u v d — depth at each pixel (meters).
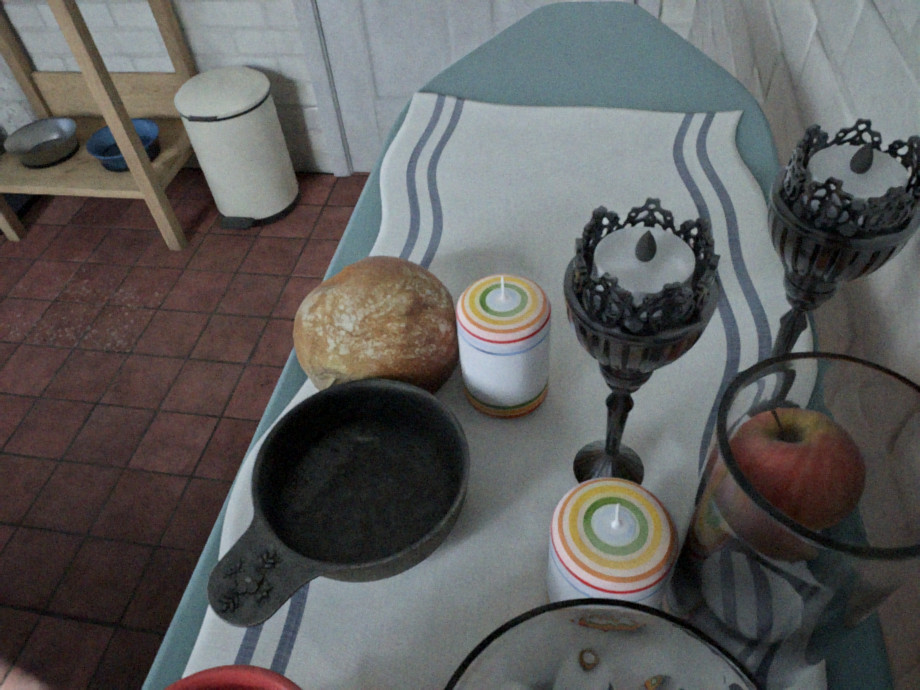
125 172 1.902
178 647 0.328
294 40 1.865
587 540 0.267
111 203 2.165
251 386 1.608
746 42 0.987
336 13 1.790
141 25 1.915
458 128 0.614
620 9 0.749
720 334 0.428
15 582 1.328
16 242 2.070
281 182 1.971
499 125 0.611
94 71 1.580
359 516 0.362
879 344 0.465
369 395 0.383
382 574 0.317
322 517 0.363
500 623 0.322
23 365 1.721
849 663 0.299
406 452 0.386
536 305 0.355
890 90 0.479
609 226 0.278
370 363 0.382
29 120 2.237
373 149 2.077
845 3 0.581
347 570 0.307
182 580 1.301
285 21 1.829
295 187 2.049
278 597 0.300
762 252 0.473
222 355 1.685
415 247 0.508
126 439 1.536
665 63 0.661
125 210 2.136
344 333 0.383
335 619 0.330
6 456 1.533
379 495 0.369
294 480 0.375
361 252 0.512
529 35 0.726
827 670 0.297
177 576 1.307
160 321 1.783
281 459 0.368
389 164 0.584
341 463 0.384
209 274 1.893
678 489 0.359
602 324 0.258
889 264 0.460
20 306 1.871
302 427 0.377
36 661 1.223
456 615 0.326
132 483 1.457
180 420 1.560
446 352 0.397
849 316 0.520
